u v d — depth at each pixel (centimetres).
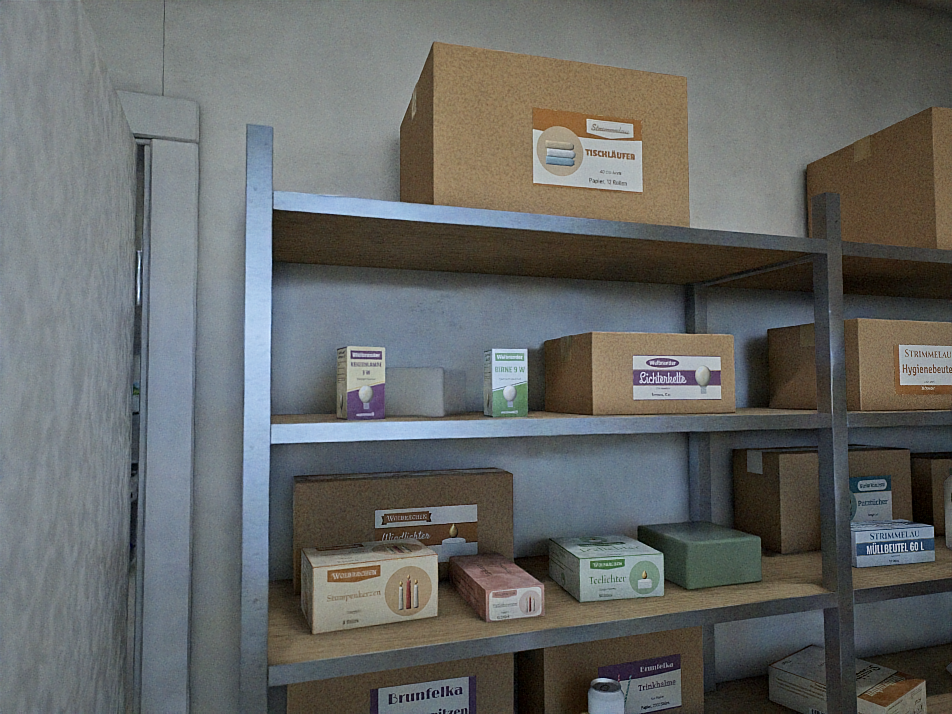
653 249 118.0
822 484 119.5
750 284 157.7
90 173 81.8
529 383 145.0
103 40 121.1
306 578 103.0
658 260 128.0
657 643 135.5
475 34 144.8
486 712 122.4
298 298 130.0
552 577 124.4
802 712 140.5
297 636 96.2
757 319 165.8
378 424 91.4
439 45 102.5
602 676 130.7
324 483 117.7
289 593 116.7
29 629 59.6
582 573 111.2
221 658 122.5
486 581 106.5
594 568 111.7
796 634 165.0
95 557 87.8
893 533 134.4
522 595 103.4
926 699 147.3
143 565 117.3
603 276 145.6
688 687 137.6
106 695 97.4
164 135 121.5
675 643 137.0
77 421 76.5
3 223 51.5
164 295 120.3
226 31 128.0
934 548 136.8
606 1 156.0
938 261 127.7
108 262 94.0
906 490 156.0
